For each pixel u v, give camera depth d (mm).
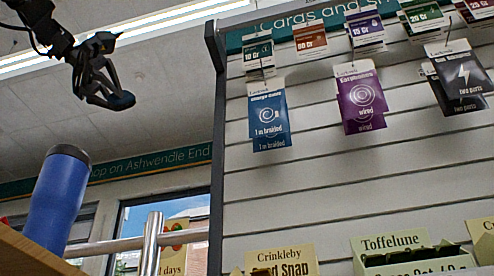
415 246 592
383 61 899
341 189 728
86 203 4203
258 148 762
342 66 775
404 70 865
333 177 749
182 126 4024
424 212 658
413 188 689
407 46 907
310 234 691
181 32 3074
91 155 4384
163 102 3722
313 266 618
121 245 866
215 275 674
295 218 718
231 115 927
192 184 3946
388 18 986
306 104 884
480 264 551
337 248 662
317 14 1048
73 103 3684
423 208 673
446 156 709
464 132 729
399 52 903
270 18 912
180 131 4089
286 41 1040
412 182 697
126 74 3412
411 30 868
